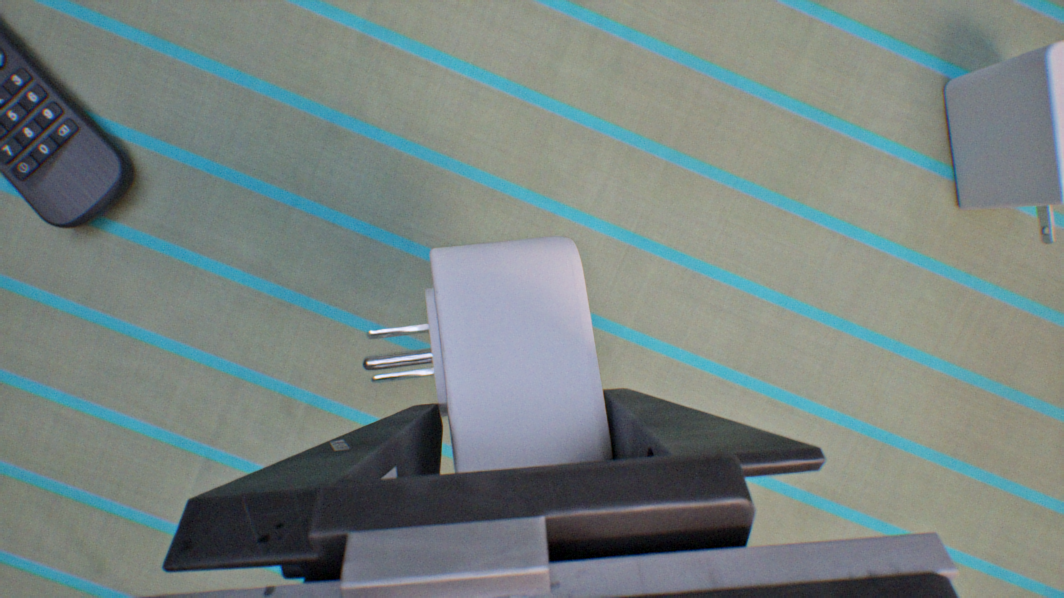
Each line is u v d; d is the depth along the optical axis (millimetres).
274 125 313
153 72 309
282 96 311
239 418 327
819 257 327
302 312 322
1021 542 345
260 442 328
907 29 316
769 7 313
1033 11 317
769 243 325
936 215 326
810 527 341
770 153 321
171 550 82
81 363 322
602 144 318
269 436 328
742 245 325
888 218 325
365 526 78
